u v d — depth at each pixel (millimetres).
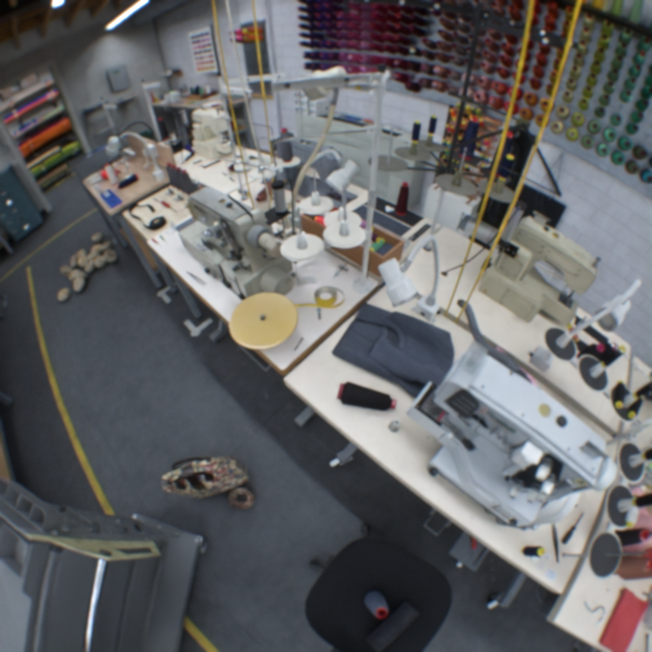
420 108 1812
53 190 3870
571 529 580
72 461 1392
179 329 1961
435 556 1163
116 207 1523
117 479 1362
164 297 2140
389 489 1371
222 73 2783
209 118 1633
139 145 1886
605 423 760
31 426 1493
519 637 848
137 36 2677
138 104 3464
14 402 1586
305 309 1039
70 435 1487
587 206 1426
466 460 611
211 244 1068
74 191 3638
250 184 1617
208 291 1101
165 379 1738
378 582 758
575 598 468
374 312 1004
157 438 1518
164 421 1579
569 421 435
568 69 969
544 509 530
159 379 1737
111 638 564
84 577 549
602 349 801
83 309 2106
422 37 1397
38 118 3933
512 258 922
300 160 1404
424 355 905
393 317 972
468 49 1185
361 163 2321
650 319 1432
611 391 621
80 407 1604
